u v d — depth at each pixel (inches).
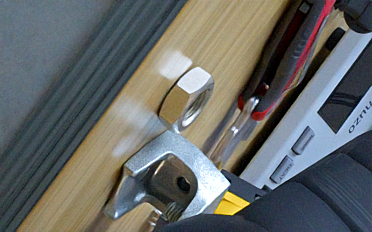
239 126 15.71
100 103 9.35
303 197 2.53
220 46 12.01
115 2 9.59
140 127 11.01
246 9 11.95
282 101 22.08
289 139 21.30
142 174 12.46
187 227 2.41
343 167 2.65
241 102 15.75
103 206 12.04
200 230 2.37
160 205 12.61
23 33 10.17
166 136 12.21
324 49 22.80
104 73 9.41
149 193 12.67
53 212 10.00
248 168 21.38
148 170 12.47
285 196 2.54
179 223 2.50
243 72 14.79
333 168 2.65
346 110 22.80
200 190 11.71
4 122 9.98
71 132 9.36
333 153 2.86
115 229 13.82
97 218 12.19
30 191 9.33
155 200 12.63
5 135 9.94
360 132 24.41
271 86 15.30
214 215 2.48
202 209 11.47
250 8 12.13
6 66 10.13
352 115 23.35
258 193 19.51
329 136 22.96
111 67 9.41
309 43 14.70
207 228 2.38
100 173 10.73
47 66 10.00
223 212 17.70
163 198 12.69
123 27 9.47
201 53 11.32
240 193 19.16
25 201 9.32
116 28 9.49
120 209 12.07
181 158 11.97
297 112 21.36
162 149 11.92
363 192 2.57
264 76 15.53
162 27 9.36
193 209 11.39
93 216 11.90
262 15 13.14
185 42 10.28
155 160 11.66
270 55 14.78
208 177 12.00
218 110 15.02
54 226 10.44
